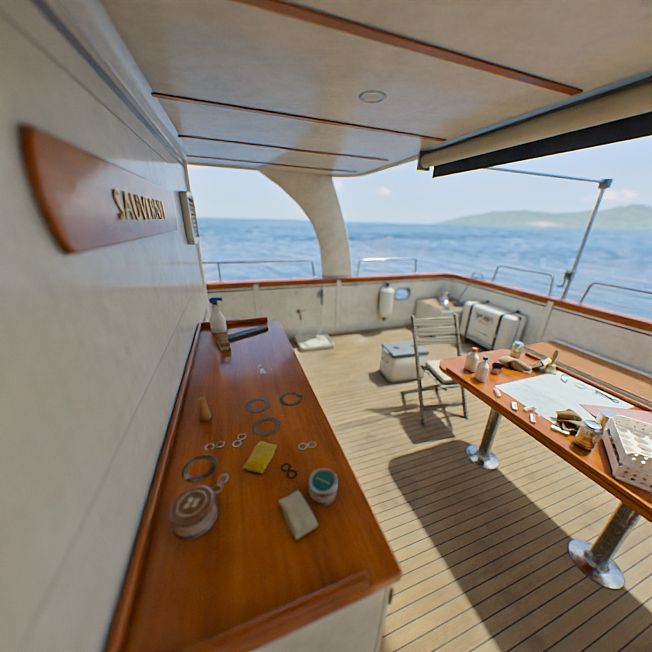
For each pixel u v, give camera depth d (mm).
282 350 1610
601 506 1694
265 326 1909
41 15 491
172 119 1388
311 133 1544
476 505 1677
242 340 1725
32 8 467
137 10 656
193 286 1882
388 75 911
